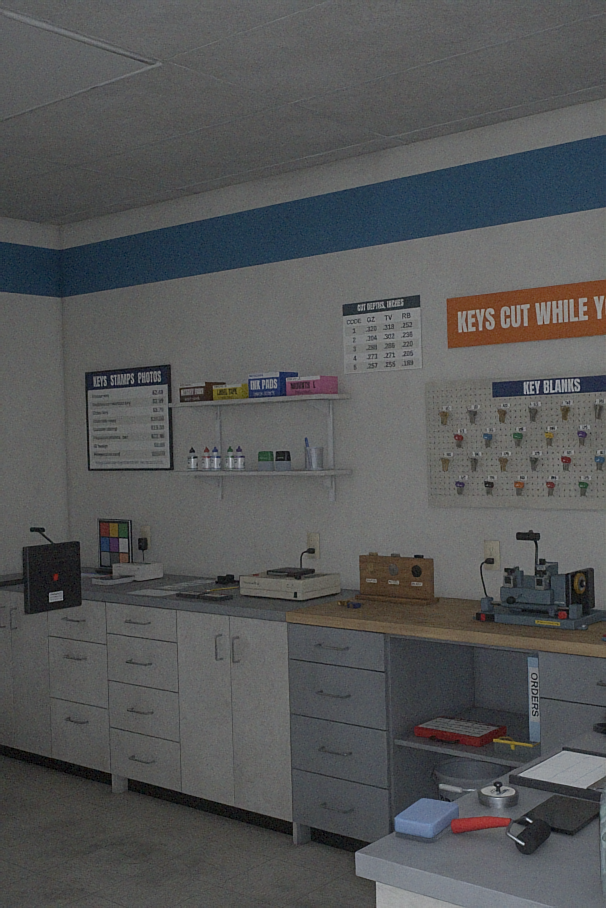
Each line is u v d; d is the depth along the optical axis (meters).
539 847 1.717
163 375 5.393
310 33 3.201
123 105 3.832
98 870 3.969
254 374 4.778
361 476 4.646
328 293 4.733
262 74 3.548
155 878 3.882
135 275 5.522
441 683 4.121
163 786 4.607
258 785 4.258
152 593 4.737
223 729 4.371
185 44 3.261
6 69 3.400
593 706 3.351
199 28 3.138
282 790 4.178
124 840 4.262
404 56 3.417
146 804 4.679
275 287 4.926
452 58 3.440
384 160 4.525
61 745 5.045
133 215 5.520
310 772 4.089
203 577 5.246
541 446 4.081
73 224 5.826
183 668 4.510
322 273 4.751
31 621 5.165
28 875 3.941
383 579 4.355
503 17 3.119
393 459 4.537
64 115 3.929
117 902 3.688
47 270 5.839
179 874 3.911
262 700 4.232
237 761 4.327
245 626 4.278
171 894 3.740
